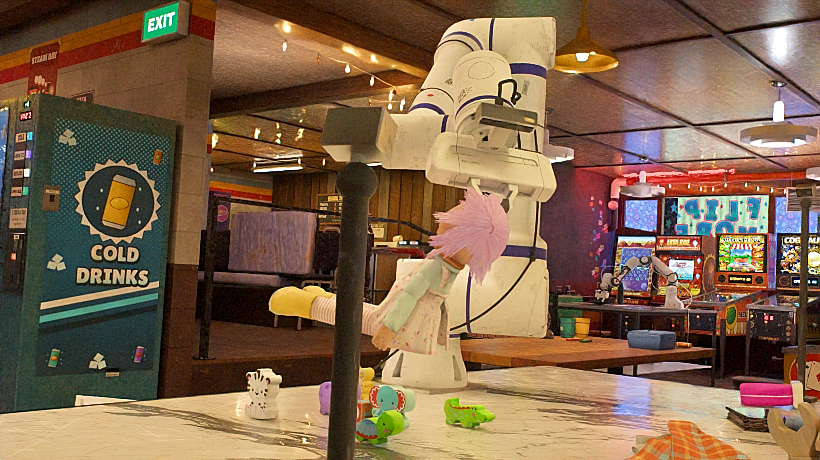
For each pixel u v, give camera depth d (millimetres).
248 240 7887
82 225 3852
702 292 10981
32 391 3677
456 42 1818
